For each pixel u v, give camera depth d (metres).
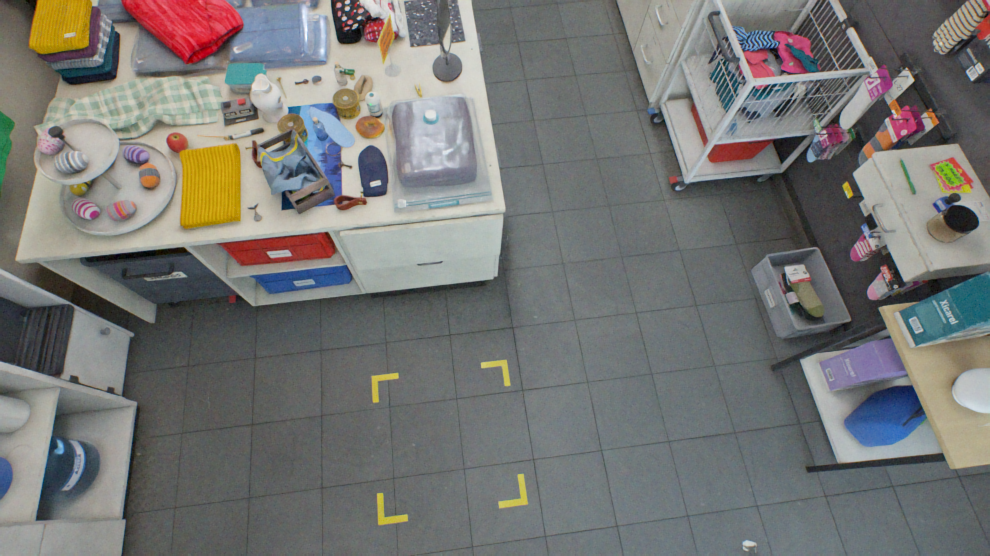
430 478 2.174
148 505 2.121
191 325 2.419
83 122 1.660
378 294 2.447
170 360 2.354
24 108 2.311
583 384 2.334
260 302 2.374
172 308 2.450
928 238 1.620
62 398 1.928
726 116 2.179
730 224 2.663
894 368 1.813
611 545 2.084
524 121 2.906
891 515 2.140
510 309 2.469
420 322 2.439
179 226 1.785
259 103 1.861
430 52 2.107
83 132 1.645
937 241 1.616
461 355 2.379
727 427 2.269
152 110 1.904
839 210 2.325
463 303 2.478
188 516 2.107
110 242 1.758
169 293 2.265
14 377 1.641
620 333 2.430
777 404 2.310
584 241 2.615
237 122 1.952
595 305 2.482
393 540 2.082
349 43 2.109
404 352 2.382
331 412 2.273
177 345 2.381
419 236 1.885
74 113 1.884
